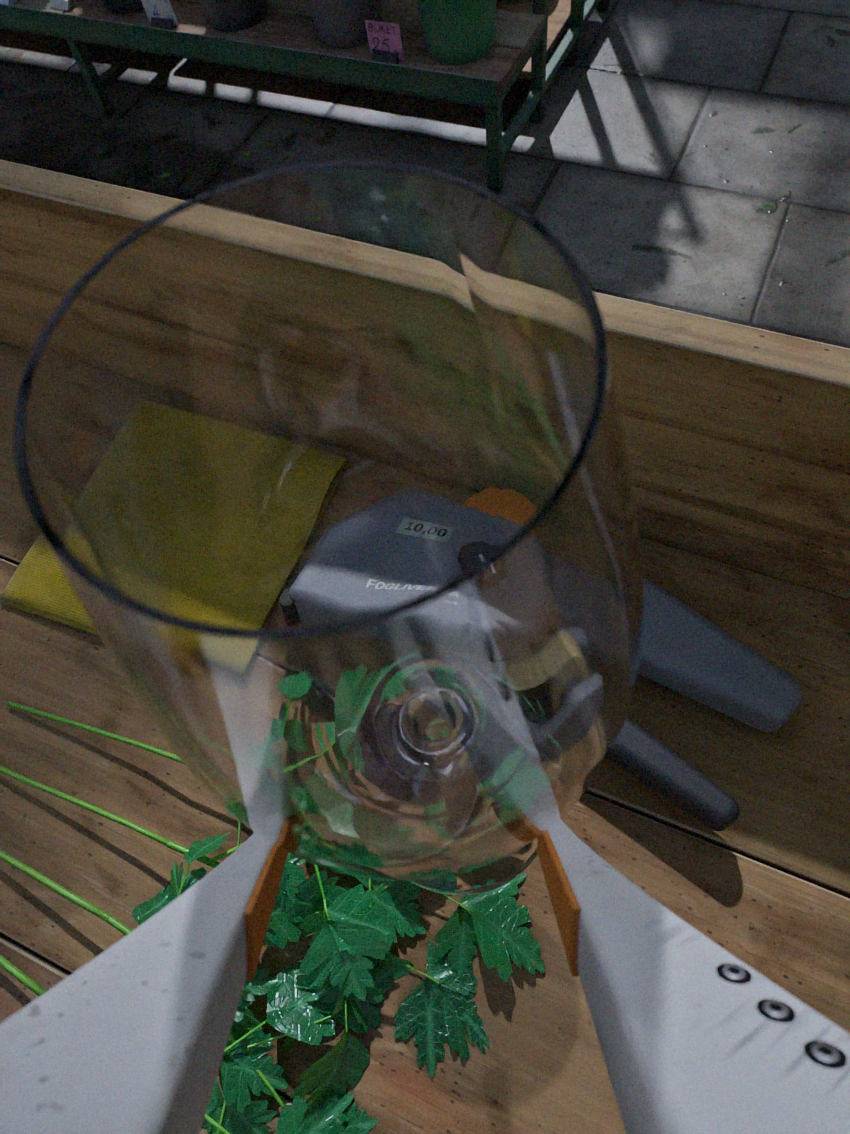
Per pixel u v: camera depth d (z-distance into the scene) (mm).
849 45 2042
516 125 1856
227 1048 280
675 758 307
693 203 1792
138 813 341
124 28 1894
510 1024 290
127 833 337
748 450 305
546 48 1853
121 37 1920
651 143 1913
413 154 1975
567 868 134
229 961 110
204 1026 97
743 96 1974
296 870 304
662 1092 83
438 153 1968
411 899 310
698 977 102
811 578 358
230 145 2064
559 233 1781
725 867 310
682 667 322
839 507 311
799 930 297
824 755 328
